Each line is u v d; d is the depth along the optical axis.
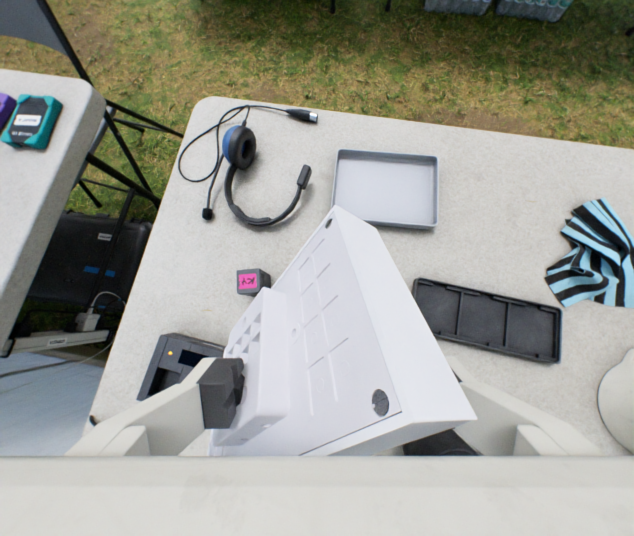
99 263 1.021
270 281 0.438
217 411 0.078
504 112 1.354
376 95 1.385
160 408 0.066
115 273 1.010
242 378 0.094
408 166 0.477
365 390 0.058
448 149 0.488
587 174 0.469
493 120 1.345
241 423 0.083
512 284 0.428
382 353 0.057
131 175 1.332
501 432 0.065
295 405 0.080
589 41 1.442
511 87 1.388
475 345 0.409
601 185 0.463
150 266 0.453
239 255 0.453
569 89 1.358
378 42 1.482
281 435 0.081
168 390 0.073
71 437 0.575
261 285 0.374
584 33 1.455
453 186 0.471
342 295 0.079
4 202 0.490
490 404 0.067
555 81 1.389
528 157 0.480
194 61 1.489
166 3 1.576
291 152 0.496
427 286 0.425
